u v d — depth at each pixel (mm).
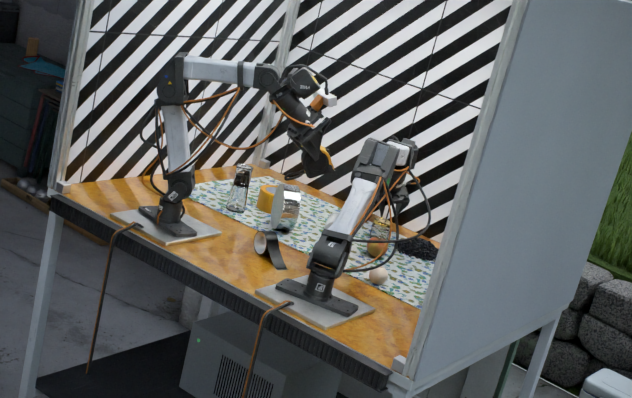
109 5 2596
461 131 2919
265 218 2821
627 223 5010
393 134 3060
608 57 2249
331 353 2113
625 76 2402
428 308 1996
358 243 2803
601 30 2146
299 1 3208
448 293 1993
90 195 2670
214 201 2866
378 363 2077
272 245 2507
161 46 2810
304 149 2564
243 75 2421
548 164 2190
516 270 2282
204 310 3847
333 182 3216
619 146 2581
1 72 5211
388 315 2342
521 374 4295
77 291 4048
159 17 2761
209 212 2768
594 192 2553
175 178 2494
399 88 3029
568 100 2142
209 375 2947
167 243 2432
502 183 2009
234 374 2885
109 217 2539
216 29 2974
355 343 2142
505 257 2188
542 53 1925
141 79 2794
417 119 3003
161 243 2440
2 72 5205
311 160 2540
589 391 3750
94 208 2578
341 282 2480
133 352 3177
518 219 2165
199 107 3044
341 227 2307
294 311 2212
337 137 3187
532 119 2012
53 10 5823
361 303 2346
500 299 2266
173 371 3117
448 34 2909
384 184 2392
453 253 1941
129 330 3817
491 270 2146
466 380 3262
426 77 2969
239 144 3281
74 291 4042
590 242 2697
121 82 2735
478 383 3242
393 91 3043
